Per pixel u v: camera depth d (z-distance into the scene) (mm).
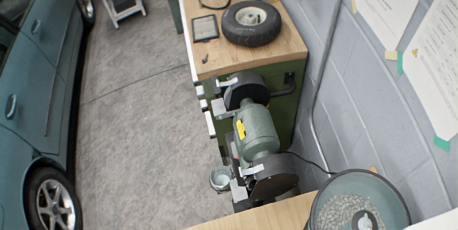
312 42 880
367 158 766
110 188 1780
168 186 1774
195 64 877
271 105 1178
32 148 1205
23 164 1113
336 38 704
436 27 337
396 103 544
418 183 550
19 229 1035
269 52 886
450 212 308
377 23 492
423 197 544
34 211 1188
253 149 737
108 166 1821
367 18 519
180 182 1779
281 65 944
